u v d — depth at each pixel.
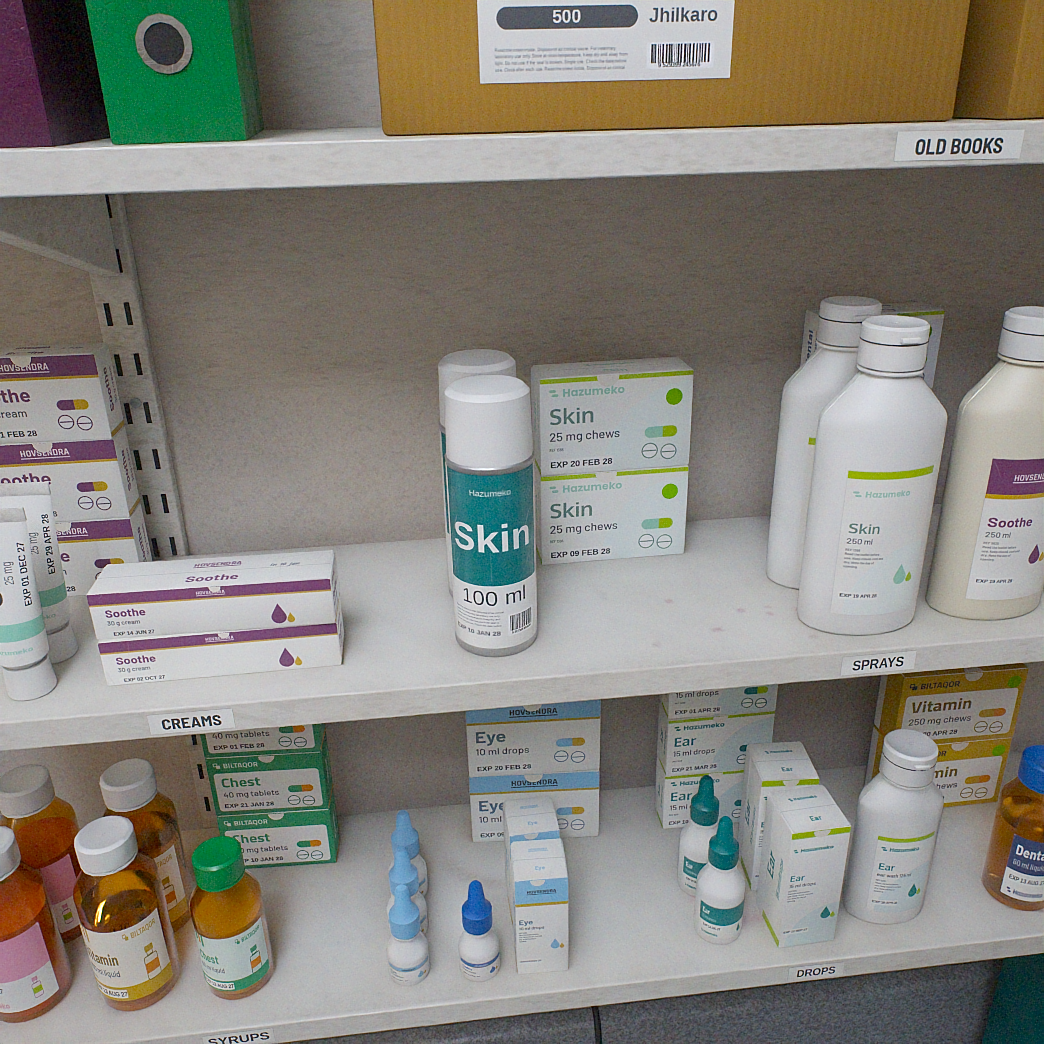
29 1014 0.596
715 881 0.624
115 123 0.394
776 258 0.633
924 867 0.635
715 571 0.617
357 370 0.632
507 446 0.480
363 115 0.569
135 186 0.388
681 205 0.612
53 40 0.405
